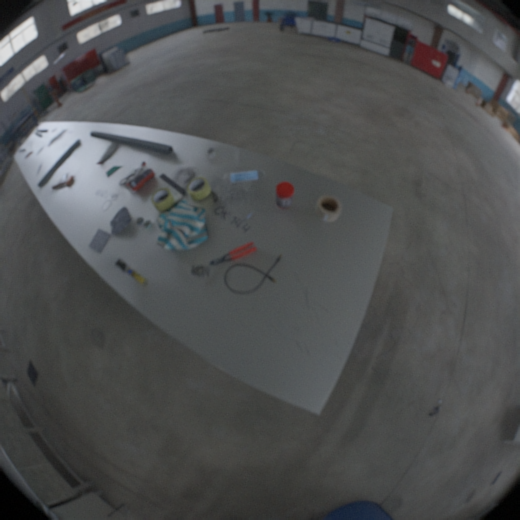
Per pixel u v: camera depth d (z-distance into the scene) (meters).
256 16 9.273
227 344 0.699
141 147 1.173
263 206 0.936
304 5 7.475
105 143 1.258
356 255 0.834
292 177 1.009
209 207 0.939
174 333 0.711
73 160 1.222
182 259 0.834
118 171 1.087
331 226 0.891
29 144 1.772
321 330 0.716
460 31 3.132
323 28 5.599
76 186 1.070
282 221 0.902
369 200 0.954
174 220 0.848
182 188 0.985
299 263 0.823
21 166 1.453
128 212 0.944
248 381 0.645
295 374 0.654
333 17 7.679
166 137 1.199
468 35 2.948
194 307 0.754
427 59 4.476
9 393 0.757
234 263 0.826
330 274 0.803
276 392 0.628
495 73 3.945
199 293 0.776
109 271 0.811
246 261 0.829
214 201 0.945
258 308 0.753
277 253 0.842
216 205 0.942
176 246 0.833
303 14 8.222
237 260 0.831
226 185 0.992
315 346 0.693
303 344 0.697
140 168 1.080
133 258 0.838
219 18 10.053
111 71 5.516
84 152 1.248
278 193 0.849
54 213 0.983
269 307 0.754
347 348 0.685
